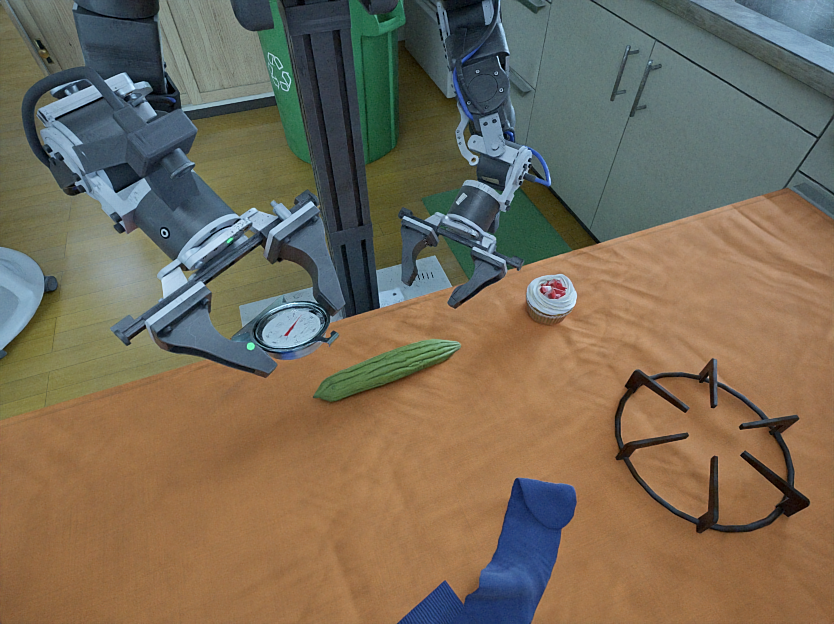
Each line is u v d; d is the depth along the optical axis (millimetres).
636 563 480
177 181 321
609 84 1451
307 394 601
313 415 583
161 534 498
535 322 672
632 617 451
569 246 1828
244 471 540
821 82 899
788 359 632
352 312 829
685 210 1312
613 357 635
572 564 479
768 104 1026
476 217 595
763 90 1028
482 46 620
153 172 305
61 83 283
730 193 1169
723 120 1134
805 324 669
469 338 655
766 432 568
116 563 481
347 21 483
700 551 487
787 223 803
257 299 1665
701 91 1167
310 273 388
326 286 370
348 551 487
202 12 2078
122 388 607
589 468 541
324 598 461
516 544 489
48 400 1419
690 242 774
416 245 620
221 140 2296
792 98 978
